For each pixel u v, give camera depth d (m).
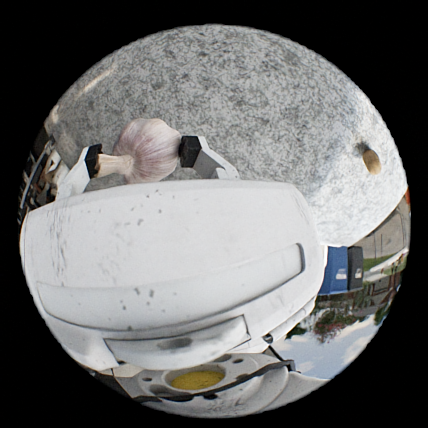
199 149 0.090
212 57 0.090
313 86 0.086
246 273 0.059
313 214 0.358
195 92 0.155
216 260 0.054
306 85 0.091
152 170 0.095
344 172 0.196
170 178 0.369
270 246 0.065
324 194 0.276
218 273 0.055
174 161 0.103
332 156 0.183
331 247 2.413
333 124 0.127
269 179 0.297
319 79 0.066
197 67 0.109
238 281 0.056
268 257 0.066
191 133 0.233
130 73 0.099
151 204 0.054
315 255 0.075
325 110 0.113
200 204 0.061
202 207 0.061
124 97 0.150
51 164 0.761
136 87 0.134
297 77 0.086
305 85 0.092
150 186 0.057
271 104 0.149
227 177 0.084
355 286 1.792
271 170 0.272
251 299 0.055
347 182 0.212
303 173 0.250
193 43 0.059
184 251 0.052
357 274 1.903
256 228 0.066
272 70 0.092
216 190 0.067
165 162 0.094
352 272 1.986
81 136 0.222
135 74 0.105
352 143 0.131
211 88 0.145
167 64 0.099
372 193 0.185
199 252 0.053
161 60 0.088
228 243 0.059
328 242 0.487
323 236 0.454
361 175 0.172
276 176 0.283
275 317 0.052
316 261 0.073
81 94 0.084
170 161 0.097
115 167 0.069
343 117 0.101
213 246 0.056
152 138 0.081
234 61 0.093
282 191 0.085
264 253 0.063
